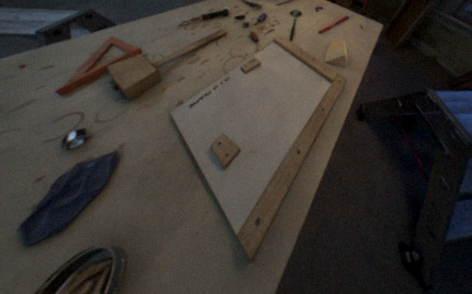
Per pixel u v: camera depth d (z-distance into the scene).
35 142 0.342
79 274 0.224
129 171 0.326
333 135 0.437
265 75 0.550
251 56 0.634
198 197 0.311
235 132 0.397
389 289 0.660
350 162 1.001
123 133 0.376
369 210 0.840
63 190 0.284
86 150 0.343
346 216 0.811
